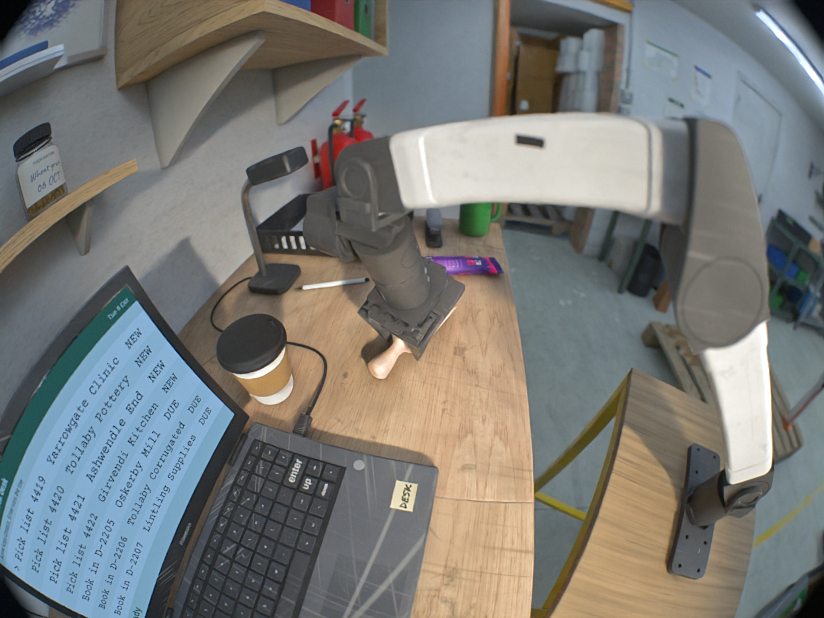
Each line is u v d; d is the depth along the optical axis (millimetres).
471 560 221
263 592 169
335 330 466
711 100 1073
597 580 187
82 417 126
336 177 225
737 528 159
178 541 173
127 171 212
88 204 180
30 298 150
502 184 167
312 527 230
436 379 396
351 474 279
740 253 84
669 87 1177
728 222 83
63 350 120
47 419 93
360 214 224
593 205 144
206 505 240
